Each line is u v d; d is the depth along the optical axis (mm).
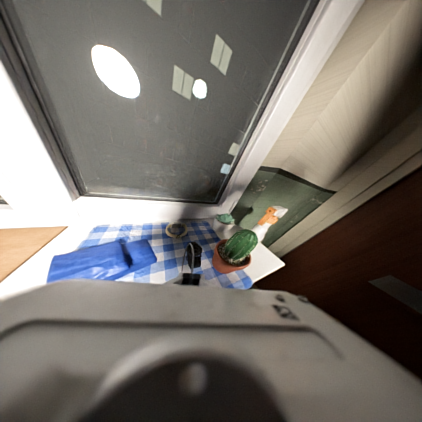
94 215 262
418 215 405
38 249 190
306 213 676
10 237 197
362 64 211
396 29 192
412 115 408
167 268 219
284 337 51
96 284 70
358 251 519
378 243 474
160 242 280
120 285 72
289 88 238
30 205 203
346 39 223
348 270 543
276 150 343
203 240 332
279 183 387
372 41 196
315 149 335
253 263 295
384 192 467
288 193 470
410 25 197
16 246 186
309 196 594
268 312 64
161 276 202
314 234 637
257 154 327
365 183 483
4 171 164
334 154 398
